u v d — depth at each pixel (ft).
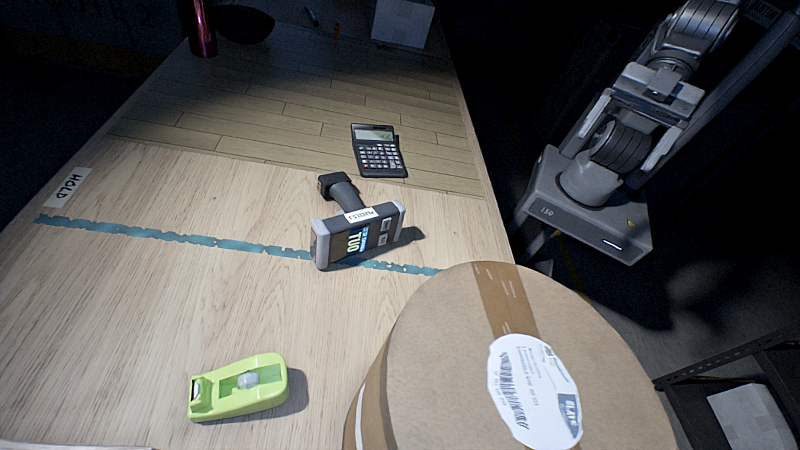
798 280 7.878
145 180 1.896
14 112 5.623
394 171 2.395
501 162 8.087
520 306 0.954
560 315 0.966
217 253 1.713
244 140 2.292
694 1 1.644
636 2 11.933
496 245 2.214
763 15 5.585
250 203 1.965
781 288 7.505
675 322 6.069
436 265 1.992
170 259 1.633
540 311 0.959
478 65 11.715
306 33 3.593
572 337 0.927
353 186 2.255
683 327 6.036
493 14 12.131
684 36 1.678
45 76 5.998
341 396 1.424
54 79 6.356
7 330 1.296
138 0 5.156
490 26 12.425
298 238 1.887
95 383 1.257
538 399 0.792
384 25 3.803
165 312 1.473
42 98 5.973
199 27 2.649
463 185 2.533
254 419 1.300
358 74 3.267
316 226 1.636
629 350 0.944
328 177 2.072
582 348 0.912
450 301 0.910
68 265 1.505
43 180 4.936
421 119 2.999
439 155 2.708
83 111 6.001
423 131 2.880
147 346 1.374
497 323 0.900
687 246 7.684
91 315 1.398
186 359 1.376
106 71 5.959
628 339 5.572
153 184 1.891
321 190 2.075
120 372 1.296
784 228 8.218
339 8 4.300
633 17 7.459
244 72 2.831
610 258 6.779
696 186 6.307
